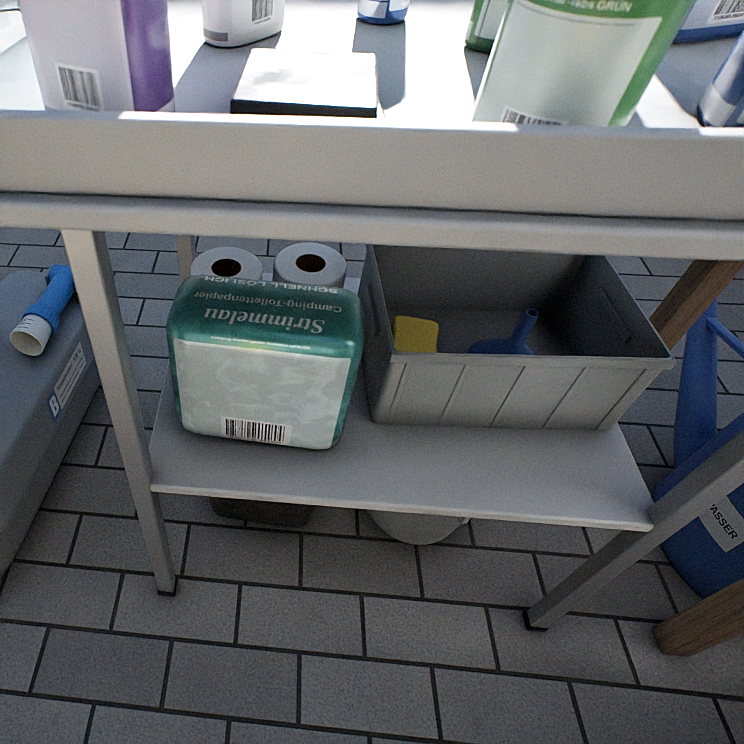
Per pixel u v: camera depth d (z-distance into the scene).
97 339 0.466
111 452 1.096
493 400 0.651
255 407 0.613
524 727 0.778
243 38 0.523
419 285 0.798
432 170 0.321
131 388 0.527
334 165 0.325
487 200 0.331
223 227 0.351
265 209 0.344
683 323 0.868
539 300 0.807
